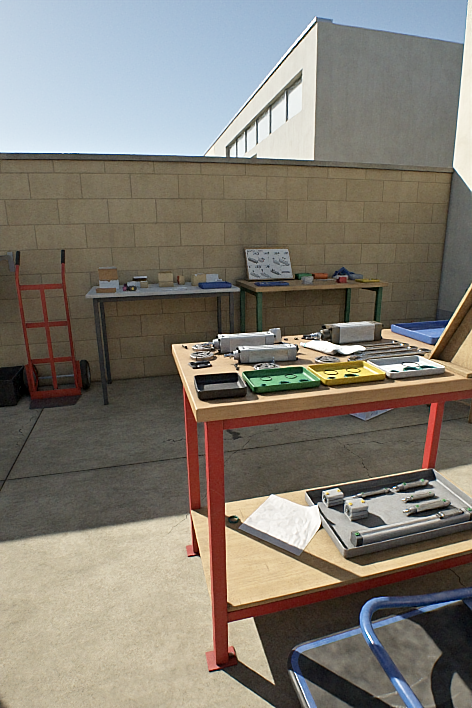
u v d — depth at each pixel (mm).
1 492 2036
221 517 1034
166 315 3668
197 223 3515
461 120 3785
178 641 1258
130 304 3564
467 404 2745
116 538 1716
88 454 2409
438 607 1150
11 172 3071
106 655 1211
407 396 1023
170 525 1795
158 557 1609
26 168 3089
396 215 3946
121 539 1710
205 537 1418
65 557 1608
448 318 4201
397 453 2370
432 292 4286
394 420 2804
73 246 3325
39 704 1068
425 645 1036
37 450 2457
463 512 1442
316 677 966
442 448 2414
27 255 3258
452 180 3976
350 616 1335
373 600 1017
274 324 3946
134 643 1251
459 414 2877
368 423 2767
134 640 1261
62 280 3079
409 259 4112
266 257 3684
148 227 3427
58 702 1075
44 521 1821
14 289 3302
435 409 1736
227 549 1360
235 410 915
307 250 3823
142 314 3613
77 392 3331
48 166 3122
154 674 1155
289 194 3639
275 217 3665
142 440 2575
